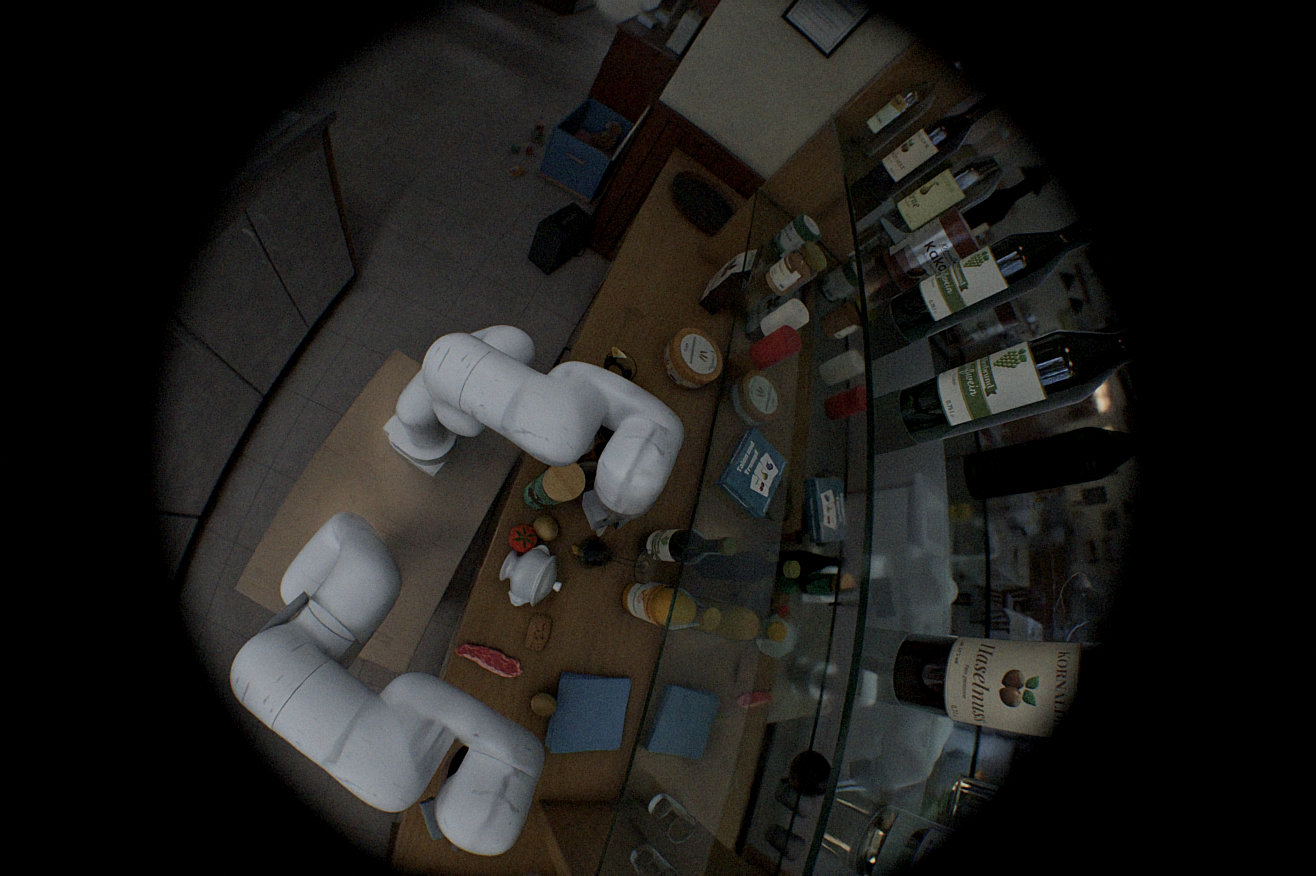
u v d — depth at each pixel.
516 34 2.407
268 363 1.034
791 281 0.774
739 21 0.936
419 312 1.571
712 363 1.030
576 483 0.588
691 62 1.117
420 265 1.616
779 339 0.652
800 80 1.073
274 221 0.761
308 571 0.407
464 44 2.092
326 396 1.299
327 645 0.280
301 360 1.268
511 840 0.218
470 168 1.875
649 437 0.364
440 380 0.337
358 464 0.693
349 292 1.420
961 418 0.322
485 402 0.340
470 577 1.431
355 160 1.527
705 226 1.312
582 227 1.788
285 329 1.055
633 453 0.349
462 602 1.390
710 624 0.579
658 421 0.382
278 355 1.075
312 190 0.841
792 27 0.907
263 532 1.072
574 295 2.016
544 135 2.224
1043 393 0.251
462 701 0.281
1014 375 0.269
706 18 1.691
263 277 0.830
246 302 0.805
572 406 0.352
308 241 0.954
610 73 1.877
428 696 0.265
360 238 1.485
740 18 0.925
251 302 0.826
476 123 1.970
